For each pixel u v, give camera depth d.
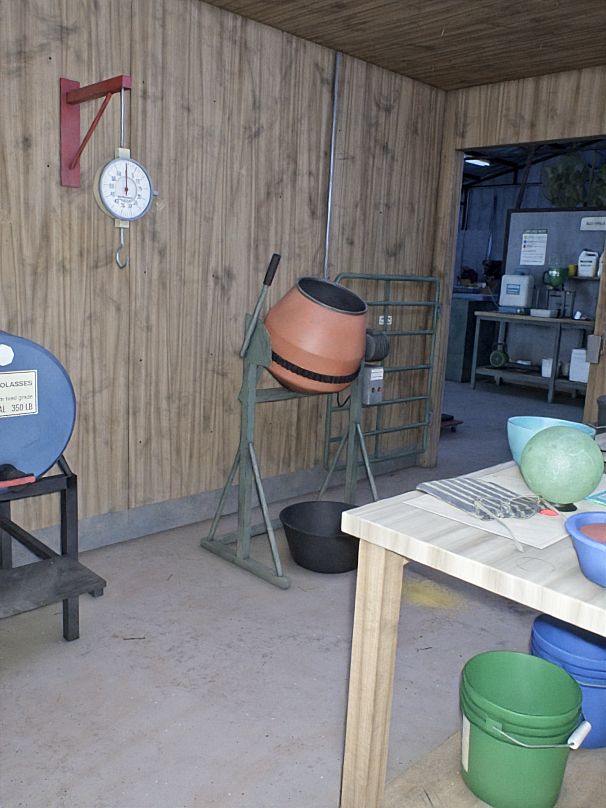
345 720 2.009
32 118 2.618
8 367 1.980
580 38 3.243
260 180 3.421
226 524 3.493
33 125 2.625
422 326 4.547
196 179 3.165
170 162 3.058
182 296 3.220
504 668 1.593
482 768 1.438
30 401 2.042
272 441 3.778
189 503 3.451
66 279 2.819
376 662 1.278
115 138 2.862
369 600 1.274
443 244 4.428
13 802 1.641
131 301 3.041
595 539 1.016
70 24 2.656
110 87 2.446
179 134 3.066
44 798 1.659
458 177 4.380
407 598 2.789
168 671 2.207
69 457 2.961
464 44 3.416
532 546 1.152
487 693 1.595
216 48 3.121
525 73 3.842
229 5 3.058
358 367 3.033
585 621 0.958
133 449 3.175
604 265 3.718
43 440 2.091
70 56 2.677
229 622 2.532
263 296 2.685
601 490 1.479
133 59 2.857
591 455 1.283
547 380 7.451
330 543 2.898
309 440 3.980
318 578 2.931
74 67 2.695
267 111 3.379
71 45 2.673
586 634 1.796
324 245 3.801
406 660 2.339
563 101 3.791
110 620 2.503
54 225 2.747
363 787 1.331
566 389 7.961
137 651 2.312
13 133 2.580
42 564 2.193
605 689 1.584
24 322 2.729
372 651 1.280
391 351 4.365
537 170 15.959
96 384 2.991
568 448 1.283
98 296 2.929
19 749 1.820
